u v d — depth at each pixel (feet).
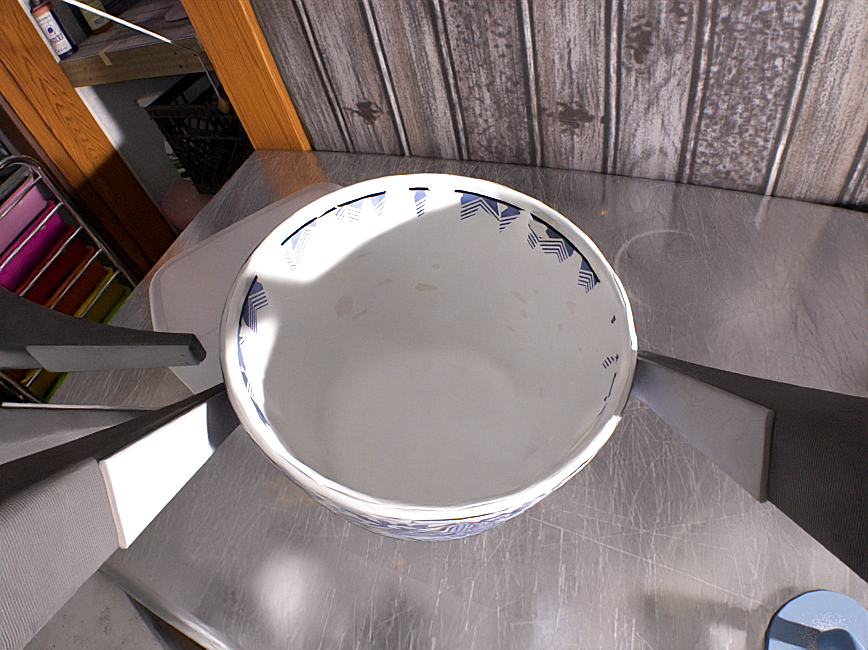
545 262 0.412
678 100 1.629
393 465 0.465
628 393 0.299
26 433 0.354
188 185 4.627
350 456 0.468
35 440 0.353
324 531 1.301
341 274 0.445
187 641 3.853
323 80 2.157
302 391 0.439
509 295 0.462
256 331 0.361
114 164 4.314
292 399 0.415
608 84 1.691
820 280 1.437
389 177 0.405
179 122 4.072
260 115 2.420
